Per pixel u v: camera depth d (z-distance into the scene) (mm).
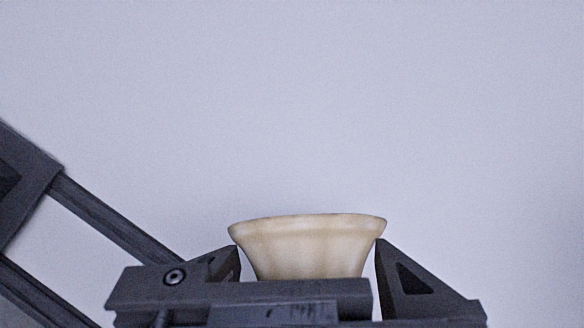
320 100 364
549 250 350
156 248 329
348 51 370
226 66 368
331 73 367
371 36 372
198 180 356
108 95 364
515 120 363
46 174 329
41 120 361
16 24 371
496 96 366
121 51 369
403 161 358
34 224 351
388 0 376
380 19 374
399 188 356
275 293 112
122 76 366
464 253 349
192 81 366
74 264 347
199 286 117
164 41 370
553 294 346
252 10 374
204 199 354
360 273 168
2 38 370
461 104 365
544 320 343
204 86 365
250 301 112
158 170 356
